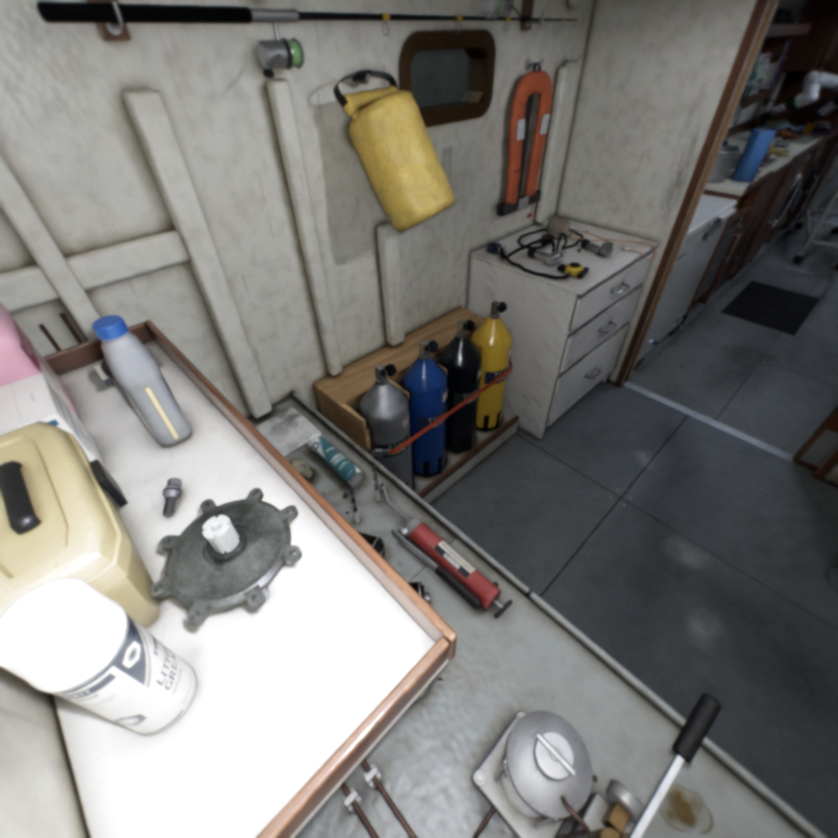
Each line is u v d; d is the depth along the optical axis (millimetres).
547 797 584
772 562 1702
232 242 1195
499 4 1273
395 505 1222
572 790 588
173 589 396
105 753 397
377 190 1267
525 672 898
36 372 656
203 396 789
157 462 668
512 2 1301
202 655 458
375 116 1137
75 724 414
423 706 856
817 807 1168
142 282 1087
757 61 3091
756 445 2175
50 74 812
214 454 679
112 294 1053
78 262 951
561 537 1803
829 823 1144
